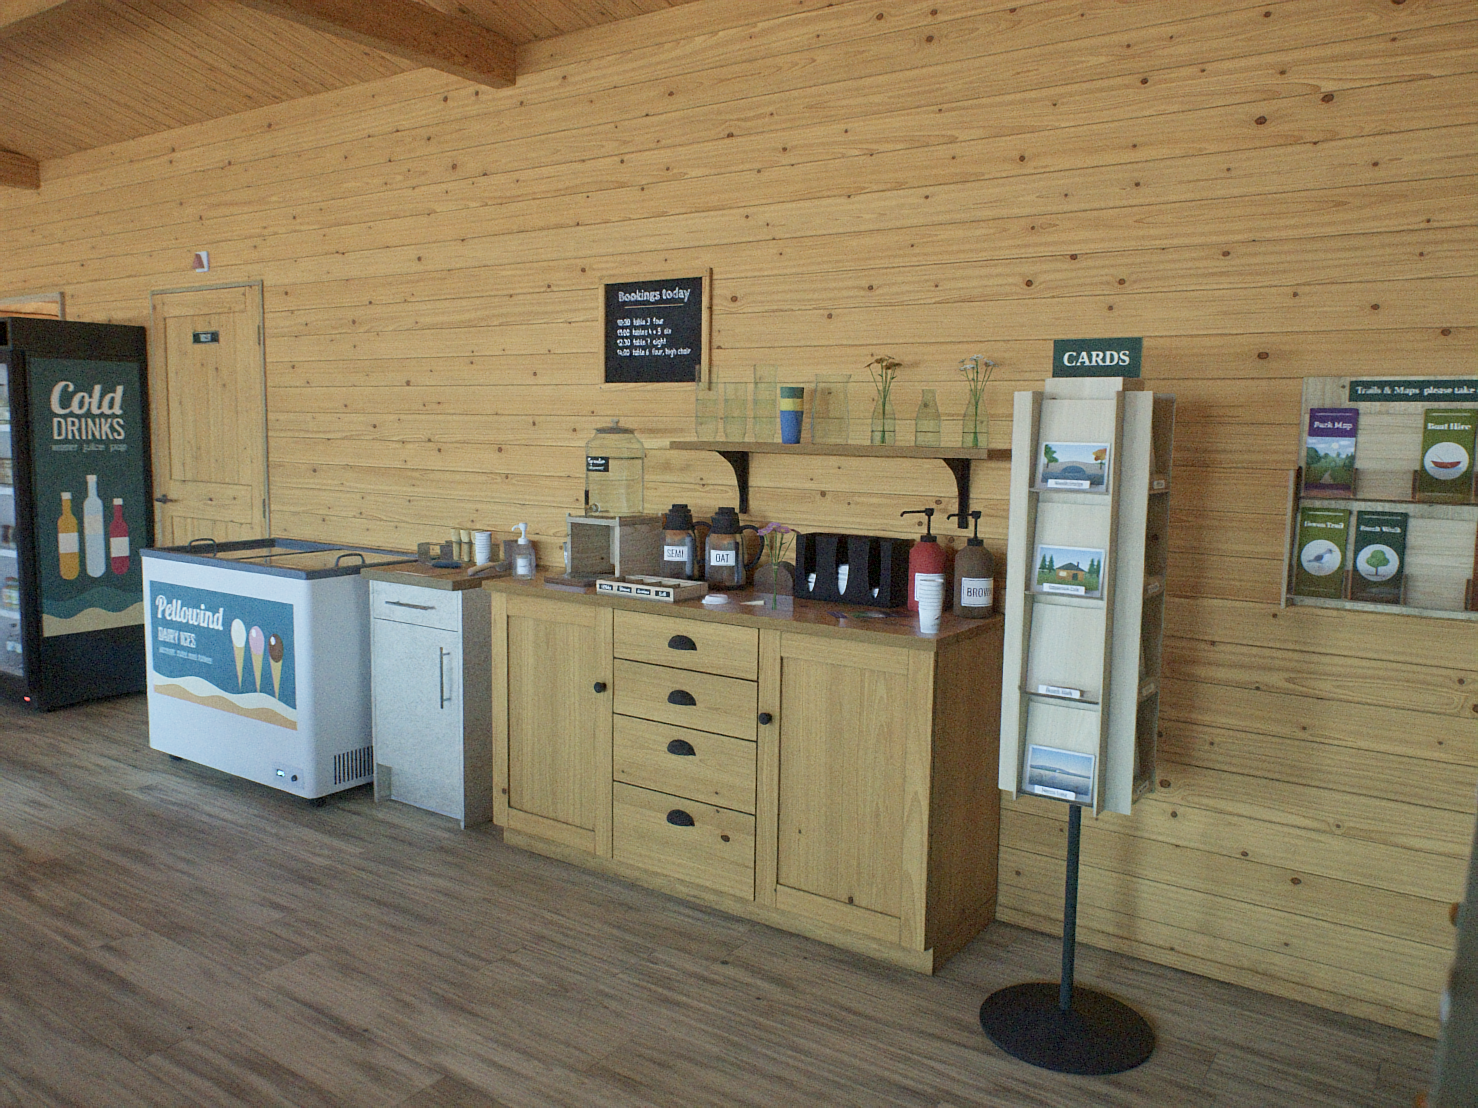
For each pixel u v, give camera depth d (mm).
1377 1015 2769
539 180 4116
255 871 3594
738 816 3228
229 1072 2495
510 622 3700
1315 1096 2463
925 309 3304
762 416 3652
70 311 6103
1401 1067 2579
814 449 3309
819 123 3455
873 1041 2657
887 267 3364
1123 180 2961
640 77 3822
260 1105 2377
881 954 3055
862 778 2997
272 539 5058
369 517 4814
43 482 5339
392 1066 2527
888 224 3349
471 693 3964
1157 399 2578
